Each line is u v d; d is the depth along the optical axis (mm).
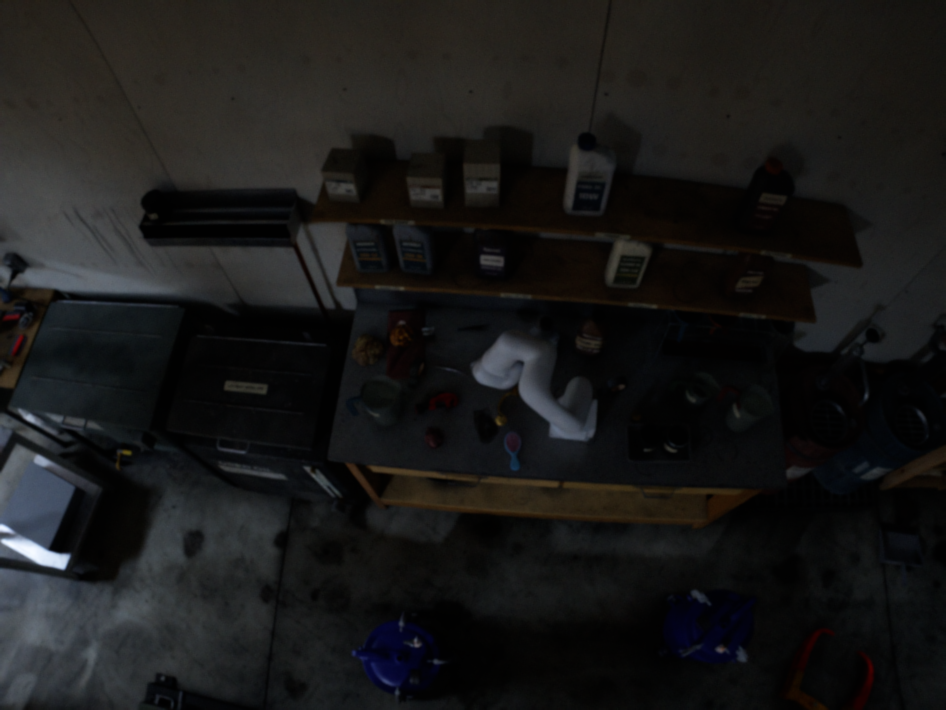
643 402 1995
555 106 1320
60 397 2020
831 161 1328
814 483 2719
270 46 1193
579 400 1698
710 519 2458
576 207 1399
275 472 2271
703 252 1749
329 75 1275
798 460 2156
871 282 1751
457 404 1995
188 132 1442
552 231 1420
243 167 1573
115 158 1527
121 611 2468
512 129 1400
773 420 1952
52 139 1443
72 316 2193
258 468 2250
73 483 2617
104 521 2678
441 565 2617
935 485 2611
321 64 1245
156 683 2298
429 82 1286
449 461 1915
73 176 1596
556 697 2332
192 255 1991
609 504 2517
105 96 1305
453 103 1340
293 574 2592
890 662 2298
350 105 1360
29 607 2452
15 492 2485
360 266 1693
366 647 2102
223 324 2346
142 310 2194
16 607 2451
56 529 2405
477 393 2021
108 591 2510
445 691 2353
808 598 2470
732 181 1462
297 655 2417
